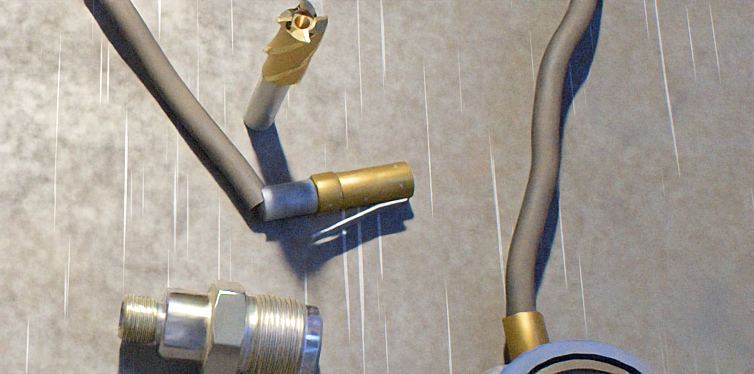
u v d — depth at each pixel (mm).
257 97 636
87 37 673
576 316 638
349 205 640
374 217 649
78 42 672
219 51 674
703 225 657
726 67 686
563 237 651
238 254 640
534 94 658
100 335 623
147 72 660
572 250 649
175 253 638
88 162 651
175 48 673
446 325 633
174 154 655
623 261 649
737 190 664
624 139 670
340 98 669
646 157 667
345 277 639
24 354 618
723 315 642
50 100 661
